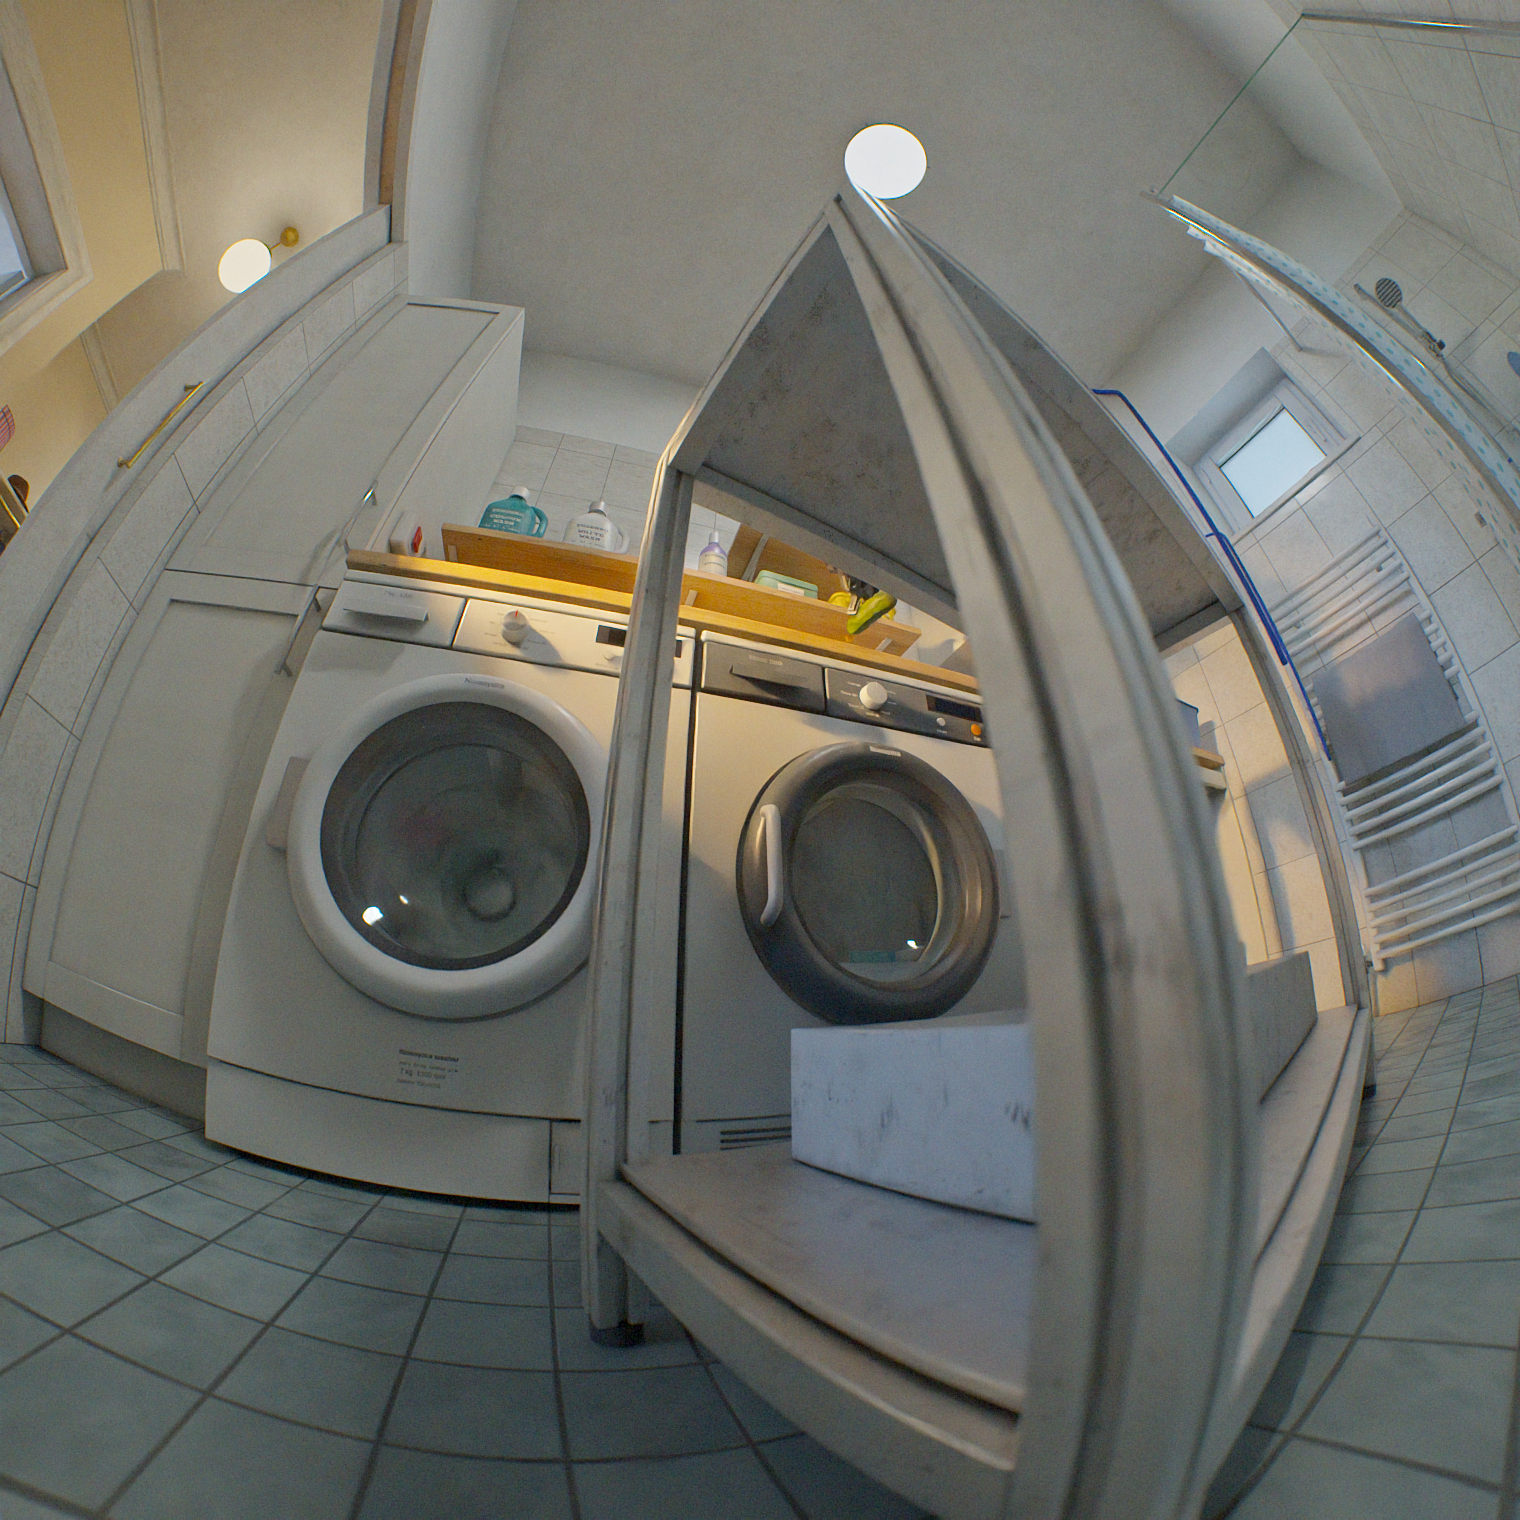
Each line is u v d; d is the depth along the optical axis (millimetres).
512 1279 334
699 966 691
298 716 619
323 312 853
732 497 661
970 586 152
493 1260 361
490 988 551
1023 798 123
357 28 520
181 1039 436
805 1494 120
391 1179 452
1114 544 740
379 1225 367
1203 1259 55
